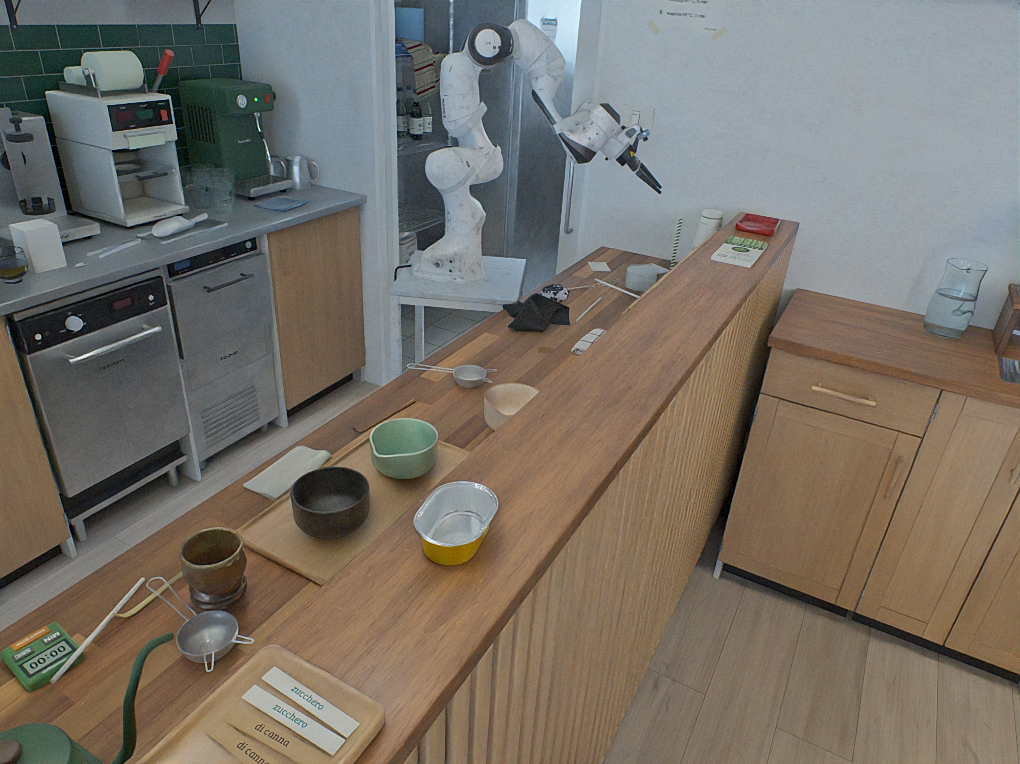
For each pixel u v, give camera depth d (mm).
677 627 2185
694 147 2268
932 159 1973
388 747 608
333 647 696
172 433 2475
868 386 1875
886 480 1950
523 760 1003
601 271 2313
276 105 3032
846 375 1891
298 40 2846
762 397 2030
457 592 769
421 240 4354
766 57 2072
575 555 943
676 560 1869
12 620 2070
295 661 658
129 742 729
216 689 648
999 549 1876
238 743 591
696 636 2158
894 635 2200
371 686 660
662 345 1352
